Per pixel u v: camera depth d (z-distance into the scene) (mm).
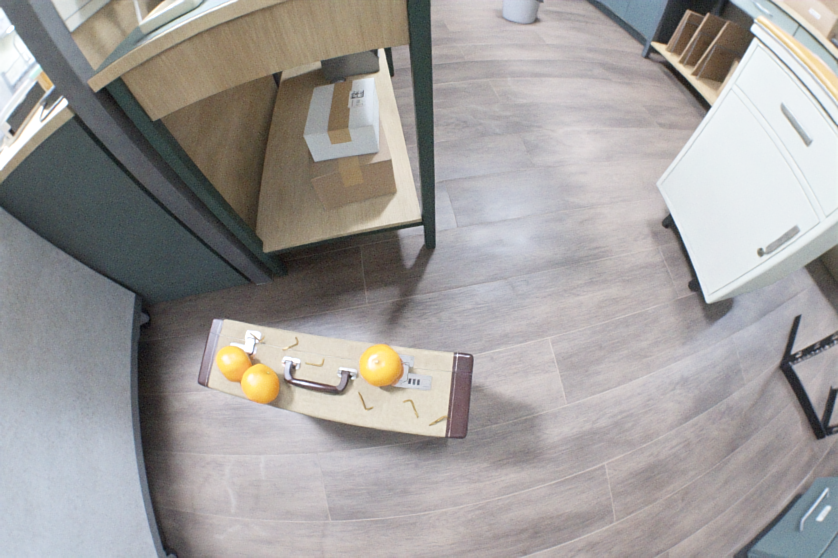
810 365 678
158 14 241
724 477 594
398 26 358
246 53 336
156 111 357
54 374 403
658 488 625
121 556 344
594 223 976
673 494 608
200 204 587
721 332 793
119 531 389
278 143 950
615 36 1599
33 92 276
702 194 684
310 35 342
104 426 512
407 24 357
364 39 367
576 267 915
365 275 930
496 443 728
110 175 413
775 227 447
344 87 715
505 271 919
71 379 453
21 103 251
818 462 492
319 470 709
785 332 756
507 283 903
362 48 379
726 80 1026
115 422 557
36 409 316
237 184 791
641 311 846
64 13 153
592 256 927
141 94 319
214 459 709
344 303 897
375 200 830
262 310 896
